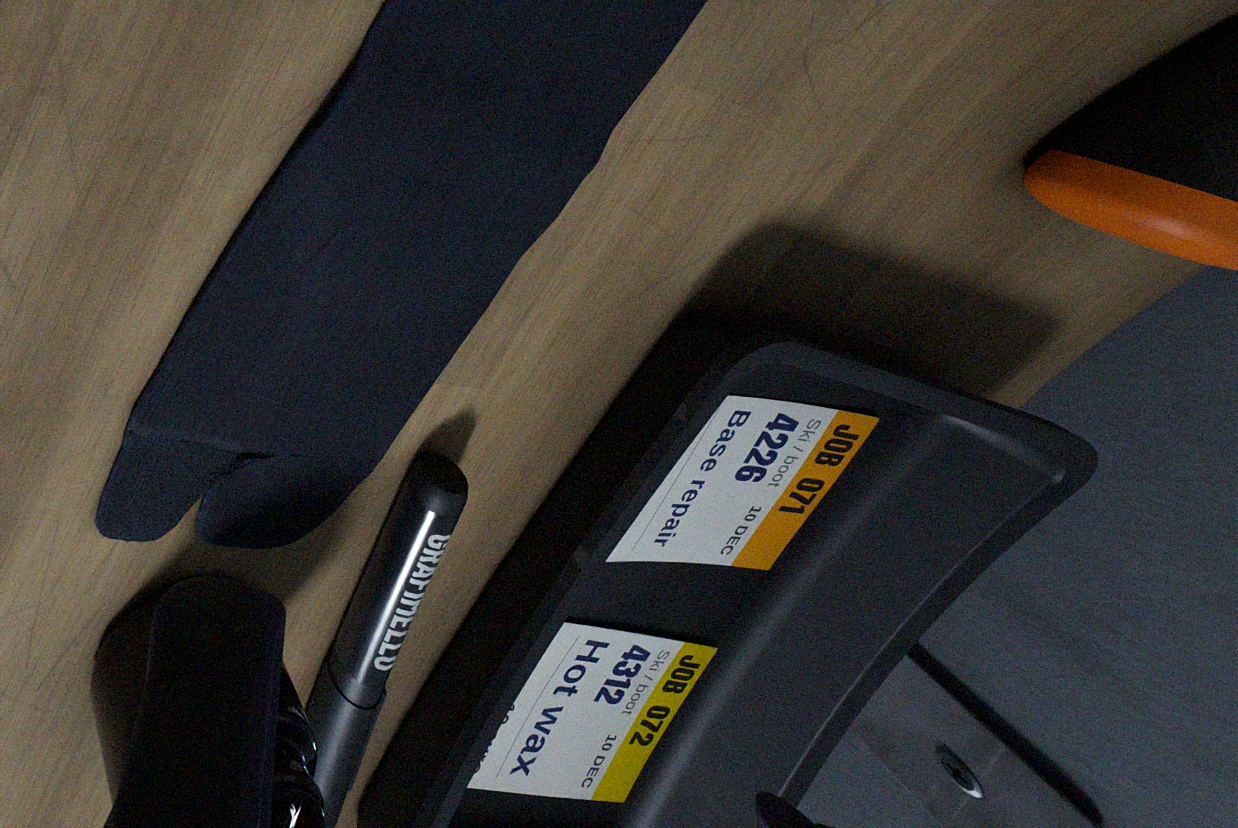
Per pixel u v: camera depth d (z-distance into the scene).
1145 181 0.289
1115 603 0.371
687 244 0.283
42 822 0.290
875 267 0.318
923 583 0.349
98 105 0.195
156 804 0.079
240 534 0.265
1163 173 0.288
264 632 0.094
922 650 0.398
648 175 0.264
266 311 0.232
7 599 0.249
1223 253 0.287
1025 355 0.359
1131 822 0.372
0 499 0.233
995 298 0.341
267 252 0.224
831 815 0.416
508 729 0.354
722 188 0.277
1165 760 0.367
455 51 0.217
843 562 0.361
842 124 0.282
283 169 0.216
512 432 0.295
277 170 0.218
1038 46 0.289
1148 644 0.368
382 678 0.293
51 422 0.228
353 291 0.238
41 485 0.236
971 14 0.276
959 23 0.276
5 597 0.248
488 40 0.219
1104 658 0.373
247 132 0.211
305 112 0.214
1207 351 0.364
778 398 0.326
